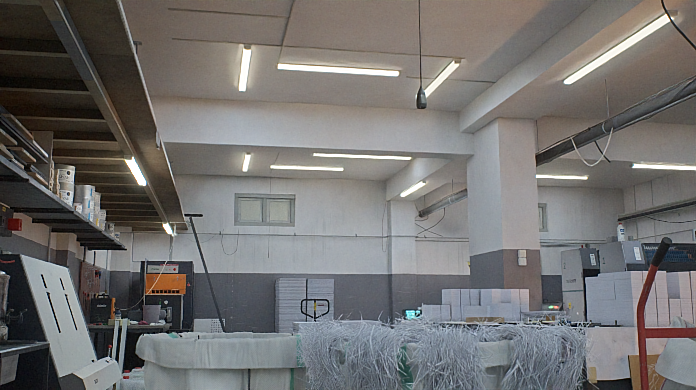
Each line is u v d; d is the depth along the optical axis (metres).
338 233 11.946
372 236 11.987
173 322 9.705
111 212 9.190
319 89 7.174
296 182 11.952
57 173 5.049
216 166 11.005
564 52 5.563
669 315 3.851
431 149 7.843
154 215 9.288
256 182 11.823
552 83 6.213
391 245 11.895
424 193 11.314
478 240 7.735
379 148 7.729
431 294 12.078
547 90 6.413
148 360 2.750
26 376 4.598
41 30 3.268
